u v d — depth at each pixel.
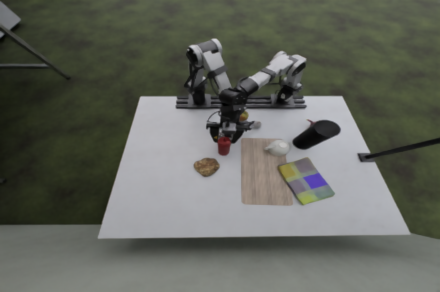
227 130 0.459
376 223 0.615
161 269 0.506
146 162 0.724
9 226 1.127
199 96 0.790
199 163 0.693
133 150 0.751
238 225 0.607
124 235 0.588
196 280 0.444
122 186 0.672
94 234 0.916
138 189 0.667
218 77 0.498
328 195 0.647
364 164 0.729
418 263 0.545
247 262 0.555
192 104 0.851
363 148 0.768
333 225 0.610
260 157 0.737
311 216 0.624
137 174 0.697
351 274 0.474
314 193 0.654
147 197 0.652
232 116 0.492
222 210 0.632
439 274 0.473
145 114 0.852
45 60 1.712
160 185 0.675
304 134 0.664
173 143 0.771
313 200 0.636
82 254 0.627
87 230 1.009
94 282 0.435
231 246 0.715
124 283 0.430
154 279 0.449
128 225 0.604
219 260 0.571
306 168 0.704
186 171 0.706
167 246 0.716
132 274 0.476
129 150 0.751
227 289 0.403
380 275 0.468
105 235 0.587
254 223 0.611
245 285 0.420
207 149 0.758
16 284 0.426
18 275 0.471
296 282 0.433
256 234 0.594
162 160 0.729
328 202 0.650
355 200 0.654
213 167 0.679
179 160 0.730
